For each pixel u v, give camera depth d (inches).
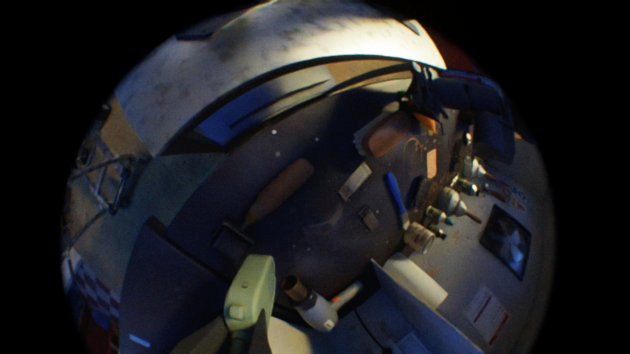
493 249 11.76
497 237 12.38
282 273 11.86
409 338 16.38
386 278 15.31
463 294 13.08
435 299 12.09
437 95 3.45
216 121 20.12
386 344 16.77
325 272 14.00
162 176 25.47
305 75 17.64
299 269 12.38
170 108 2.90
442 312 13.87
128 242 26.36
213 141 14.69
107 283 22.92
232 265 9.59
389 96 6.70
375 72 13.38
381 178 10.68
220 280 9.81
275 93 18.67
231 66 2.92
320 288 15.16
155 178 24.49
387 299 22.03
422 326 12.79
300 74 17.25
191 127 4.81
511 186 10.77
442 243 19.00
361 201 11.13
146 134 2.90
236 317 4.18
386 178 10.87
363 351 18.76
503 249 10.87
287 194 7.42
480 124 2.17
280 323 14.03
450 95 2.76
